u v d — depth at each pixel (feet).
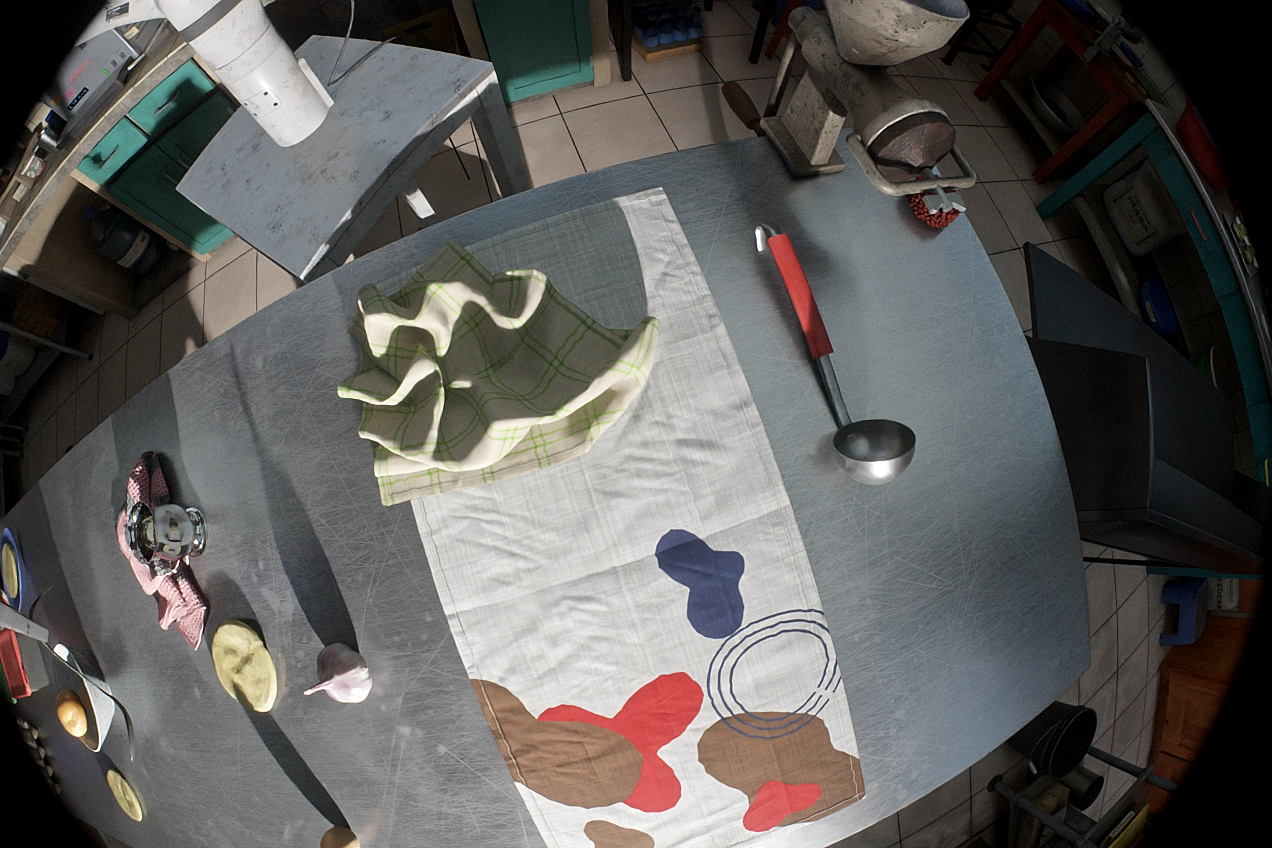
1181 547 1.146
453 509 1.272
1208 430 1.675
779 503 1.253
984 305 1.331
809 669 1.182
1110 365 1.236
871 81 0.888
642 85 4.896
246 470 1.307
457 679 1.205
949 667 1.161
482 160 4.766
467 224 1.404
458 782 1.152
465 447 1.208
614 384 1.288
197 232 4.149
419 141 1.507
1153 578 3.754
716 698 1.179
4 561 1.200
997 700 1.127
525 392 1.290
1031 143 4.821
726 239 1.373
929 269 1.352
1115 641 3.677
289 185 1.463
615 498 1.266
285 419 1.328
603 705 1.184
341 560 1.260
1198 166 1.683
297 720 1.180
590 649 1.209
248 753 1.152
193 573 1.257
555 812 1.130
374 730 1.179
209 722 1.167
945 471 1.254
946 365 1.302
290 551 1.266
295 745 1.164
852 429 1.259
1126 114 3.063
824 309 1.335
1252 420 1.762
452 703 1.194
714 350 1.318
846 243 1.367
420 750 1.169
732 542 1.241
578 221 1.388
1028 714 1.105
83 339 4.766
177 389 1.363
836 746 1.138
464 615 1.228
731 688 1.182
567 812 1.130
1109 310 1.826
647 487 1.269
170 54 1.885
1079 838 1.810
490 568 1.245
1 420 3.901
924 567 1.215
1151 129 2.061
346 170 1.456
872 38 0.731
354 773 1.152
